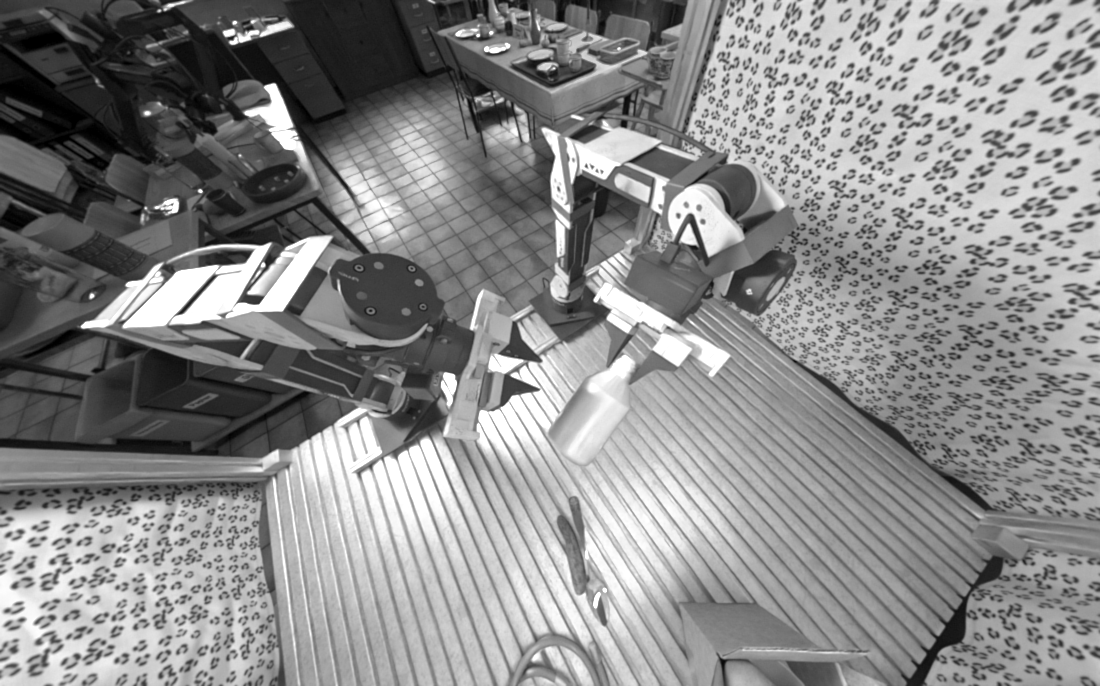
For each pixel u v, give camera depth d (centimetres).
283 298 16.9
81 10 243.5
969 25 29.4
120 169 139.4
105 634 36.7
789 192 50.7
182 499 51.0
